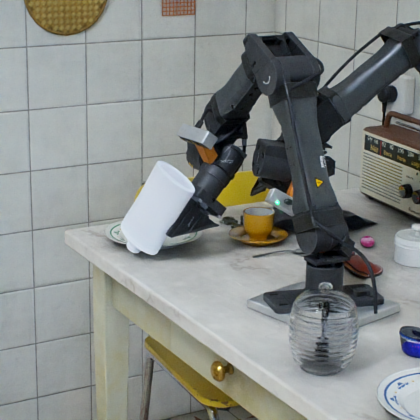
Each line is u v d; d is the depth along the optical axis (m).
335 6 2.704
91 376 2.942
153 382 3.046
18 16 2.592
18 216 2.721
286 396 1.564
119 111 2.785
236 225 2.258
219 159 2.049
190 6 2.802
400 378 1.552
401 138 2.346
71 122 2.727
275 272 2.009
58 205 2.767
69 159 2.750
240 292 1.909
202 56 2.862
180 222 2.002
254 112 2.984
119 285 2.174
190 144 2.130
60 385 2.902
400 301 1.881
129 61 2.763
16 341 2.806
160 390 3.064
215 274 1.994
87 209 2.810
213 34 2.861
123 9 2.719
